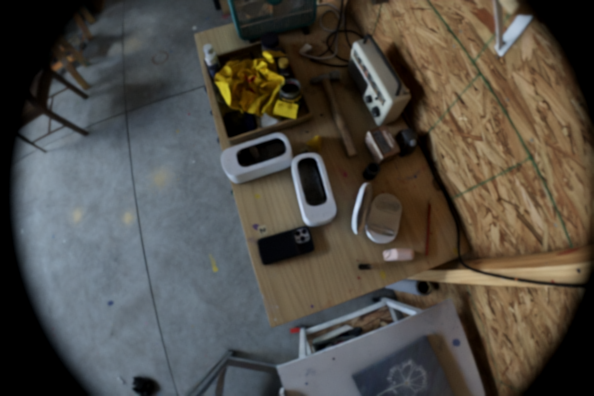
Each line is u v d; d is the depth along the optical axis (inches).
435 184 29.81
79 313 56.92
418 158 30.70
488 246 24.94
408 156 30.76
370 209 28.08
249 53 34.66
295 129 31.61
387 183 29.78
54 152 69.18
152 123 71.68
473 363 28.44
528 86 15.82
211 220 64.08
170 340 56.11
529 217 19.09
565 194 15.38
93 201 65.08
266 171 28.89
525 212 19.38
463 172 25.63
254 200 29.07
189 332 56.74
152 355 55.00
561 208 15.96
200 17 83.63
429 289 37.38
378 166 28.19
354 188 29.57
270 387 53.76
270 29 34.81
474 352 32.11
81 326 56.04
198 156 68.86
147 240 62.47
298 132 31.50
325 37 35.84
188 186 66.49
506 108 18.31
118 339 55.68
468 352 28.83
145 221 63.80
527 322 21.51
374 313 52.13
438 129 27.39
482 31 17.77
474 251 27.40
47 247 61.25
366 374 27.68
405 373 27.67
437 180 29.68
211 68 31.72
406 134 28.68
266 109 30.02
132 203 65.06
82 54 80.07
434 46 23.52
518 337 23.07
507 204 21.10
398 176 30.03
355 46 29.03
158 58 78.49
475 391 27.43
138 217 64.35
